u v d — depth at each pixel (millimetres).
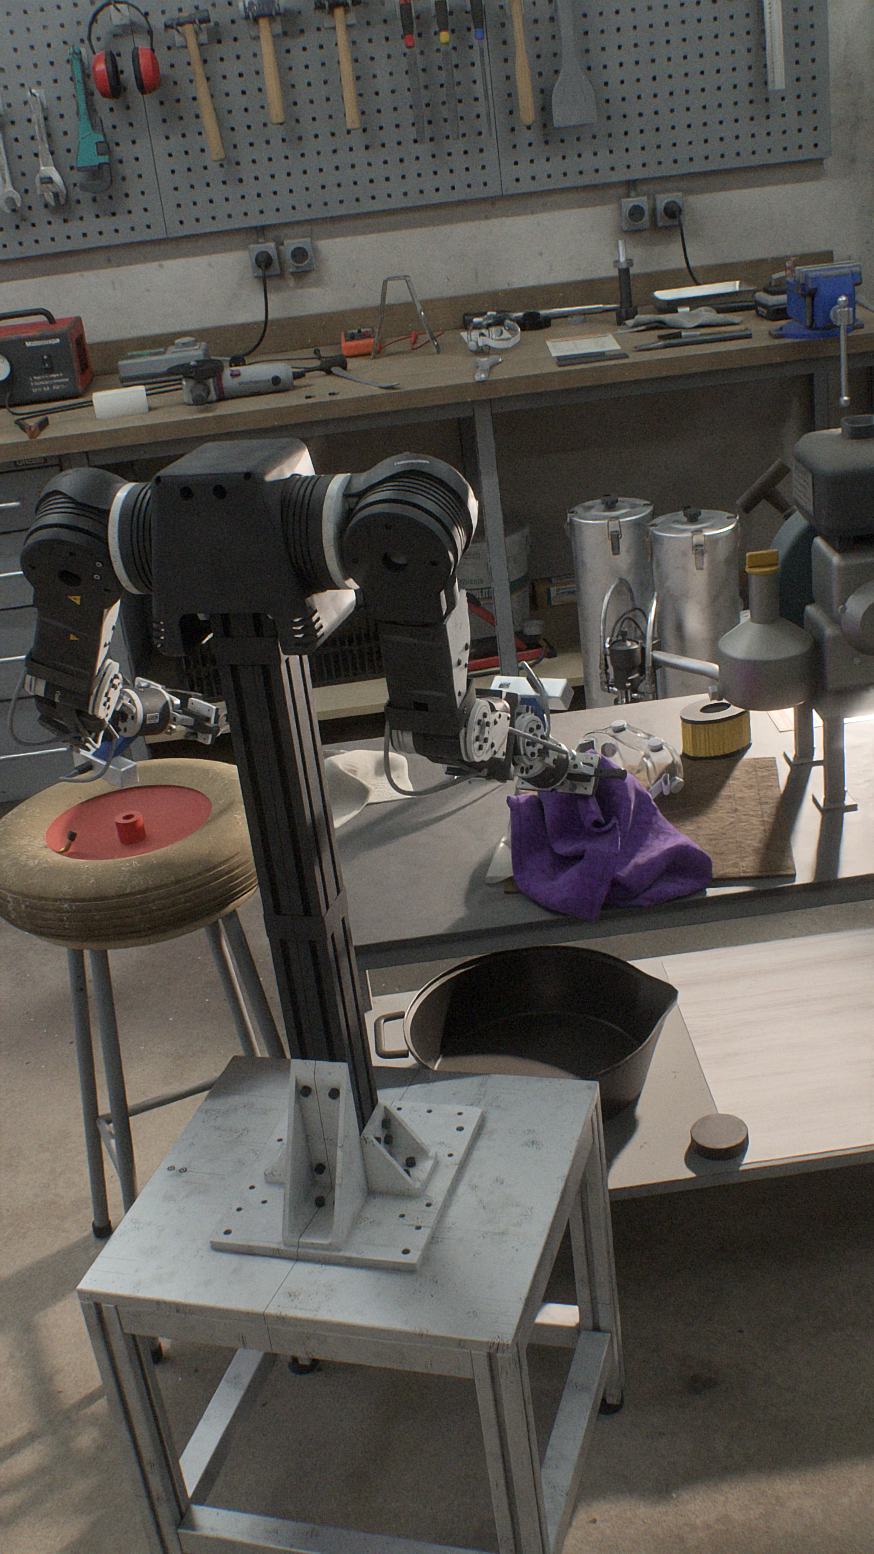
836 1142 2084
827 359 3429
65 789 2115
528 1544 1570
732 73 3748
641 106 3762
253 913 3247
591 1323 1914
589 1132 1775
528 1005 2431
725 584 2847
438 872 1984
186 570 1372
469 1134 1729
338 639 3754
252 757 1482
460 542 1343
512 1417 1499
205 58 3645
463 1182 1673
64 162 3710
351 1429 1997
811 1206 2275
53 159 3706
